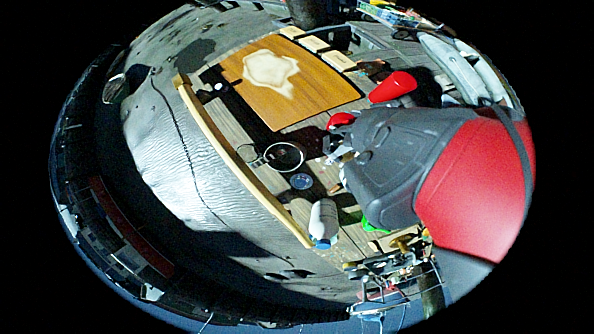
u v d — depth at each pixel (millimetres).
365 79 337
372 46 961
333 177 464
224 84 425
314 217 380
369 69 825
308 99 383
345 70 323
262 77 376
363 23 549
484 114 120
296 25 793
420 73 753
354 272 618
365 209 62
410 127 56
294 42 314
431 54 358
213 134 389
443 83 583
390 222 62
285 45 314
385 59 790
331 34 1216
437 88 735
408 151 54
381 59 800
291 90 380
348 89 351
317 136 430
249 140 470
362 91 356
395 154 62
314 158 454
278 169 385
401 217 59
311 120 417
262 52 335
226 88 401
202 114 379
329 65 339
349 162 92
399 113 70
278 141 455
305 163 464
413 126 54
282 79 371
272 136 453
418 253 526
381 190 56
